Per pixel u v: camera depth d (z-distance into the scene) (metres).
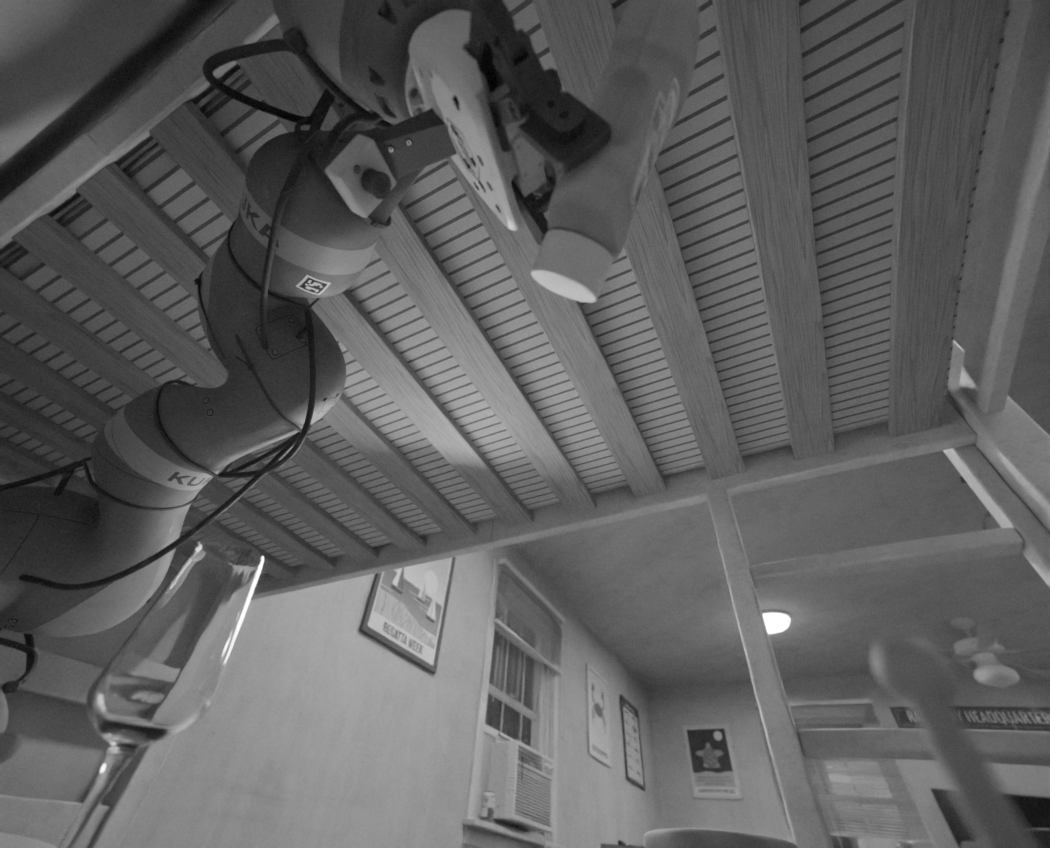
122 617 0.695
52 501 0.643
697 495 1.009
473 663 2.734
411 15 0.322
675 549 3.443
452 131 0.321
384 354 0.841
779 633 4.295
